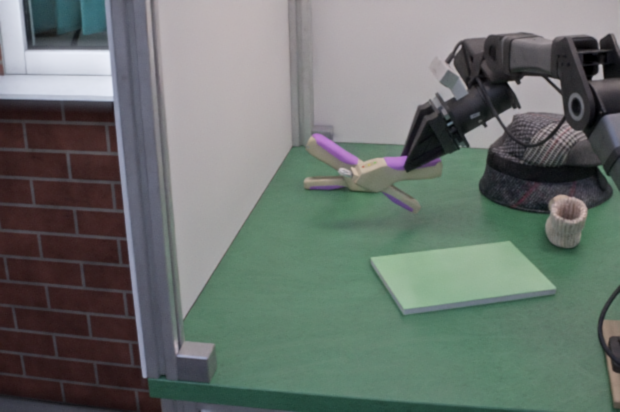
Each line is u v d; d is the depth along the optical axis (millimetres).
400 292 1336
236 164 1535
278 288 1378
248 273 1426
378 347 1218
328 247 1505
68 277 2456
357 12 1876
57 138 2307
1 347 2593
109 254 2403
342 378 1152
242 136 1563
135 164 1051
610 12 1781
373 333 1252
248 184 1620
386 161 1541
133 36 1004
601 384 1119
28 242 2440
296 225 1589
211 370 1153
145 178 1066
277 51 1786
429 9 1847
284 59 1851
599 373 1142
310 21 1886
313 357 1199
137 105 1034
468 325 1264
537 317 1278
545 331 1242
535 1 1802
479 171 1808
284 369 1174
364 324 1275
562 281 1375
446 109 1475
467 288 1341
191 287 1327
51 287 2479
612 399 1084
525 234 1533
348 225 1584
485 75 1489
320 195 1711
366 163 1552
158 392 1165
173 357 1140
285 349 1219
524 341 1220
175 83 1213
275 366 1181
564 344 1209
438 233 1545
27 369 2603
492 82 1475
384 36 1884
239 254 1488
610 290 1343
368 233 1552
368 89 1932
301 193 1723
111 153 2293
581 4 1787
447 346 1215
